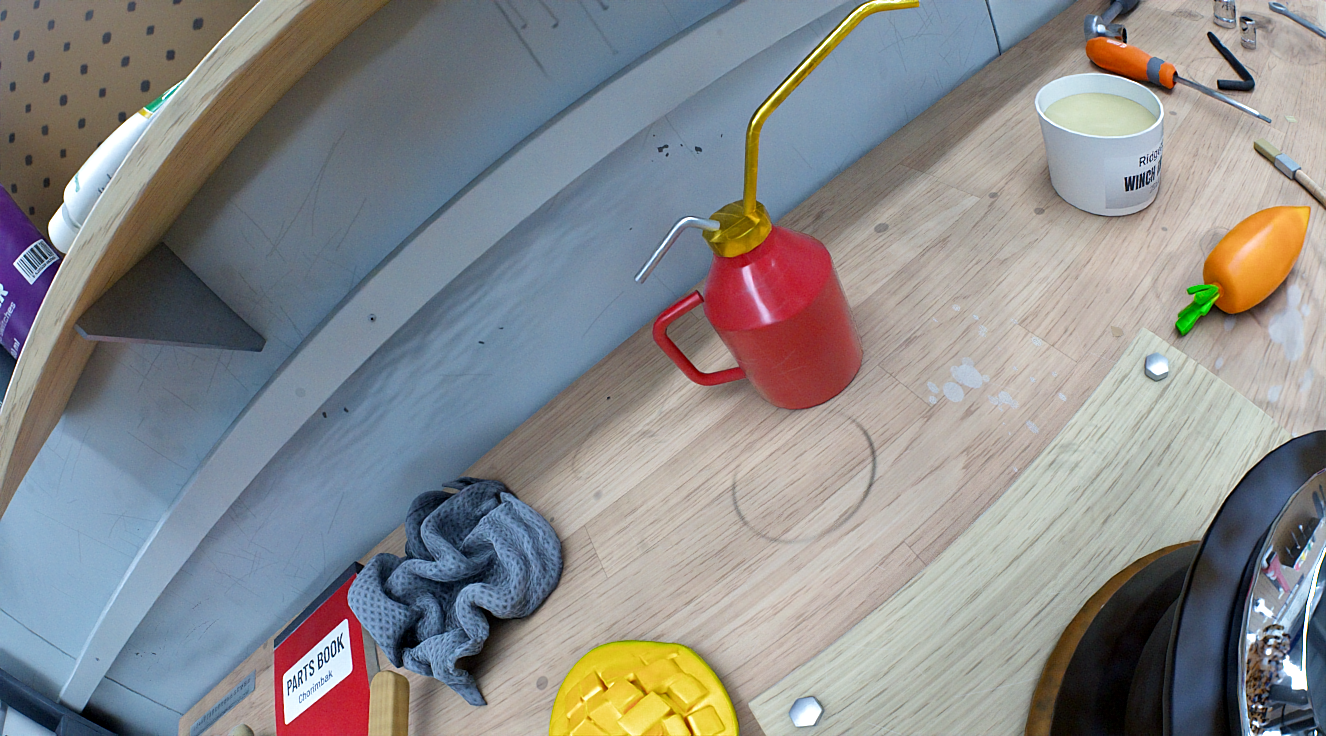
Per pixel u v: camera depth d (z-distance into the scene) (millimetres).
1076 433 195
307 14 151
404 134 311
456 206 329
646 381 396
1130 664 101
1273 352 153
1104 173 239
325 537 438
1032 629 161
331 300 345
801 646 227
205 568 399
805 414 307
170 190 189
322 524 431
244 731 336
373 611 309
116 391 294
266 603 447
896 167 400
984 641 170
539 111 338
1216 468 143
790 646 229
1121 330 221
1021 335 258
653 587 287
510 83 321
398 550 426
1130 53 290
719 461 319
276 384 334
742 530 282
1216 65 255
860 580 232
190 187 229
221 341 284
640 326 455
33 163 176
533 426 432
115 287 206
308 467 399
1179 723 50
